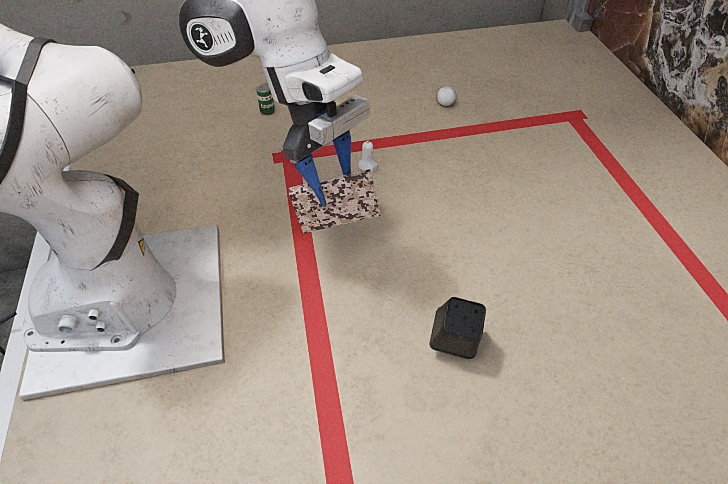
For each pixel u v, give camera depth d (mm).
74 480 697
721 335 840
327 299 887
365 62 1382
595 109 1243
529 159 1124
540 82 1318
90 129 623
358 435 736
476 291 897
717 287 902
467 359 813
